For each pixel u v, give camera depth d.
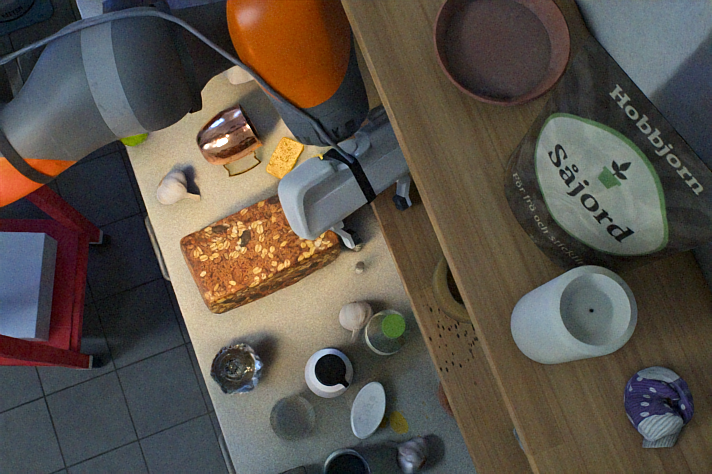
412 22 0.773
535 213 0.687
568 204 0.636
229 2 0.831
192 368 2.223
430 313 1.016
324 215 0.952
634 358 0.716
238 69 1.415
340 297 1.386
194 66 0.901
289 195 0.930
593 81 0.549
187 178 1.415
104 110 0.851
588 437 0.699
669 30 0.658
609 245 0.630
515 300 0.721
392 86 0.758
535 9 0.775
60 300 2.025
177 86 0.874
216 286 1.244
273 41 0.828
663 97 0.701
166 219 1.397
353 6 0.773
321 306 1.380
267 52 0.836
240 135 1.349
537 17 0.777
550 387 0.706
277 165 1.420
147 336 2.235
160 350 2.229
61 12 2.426
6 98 0.903
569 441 0.697
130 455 2.164
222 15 0.938
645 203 0.568
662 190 0.555
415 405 1.354
